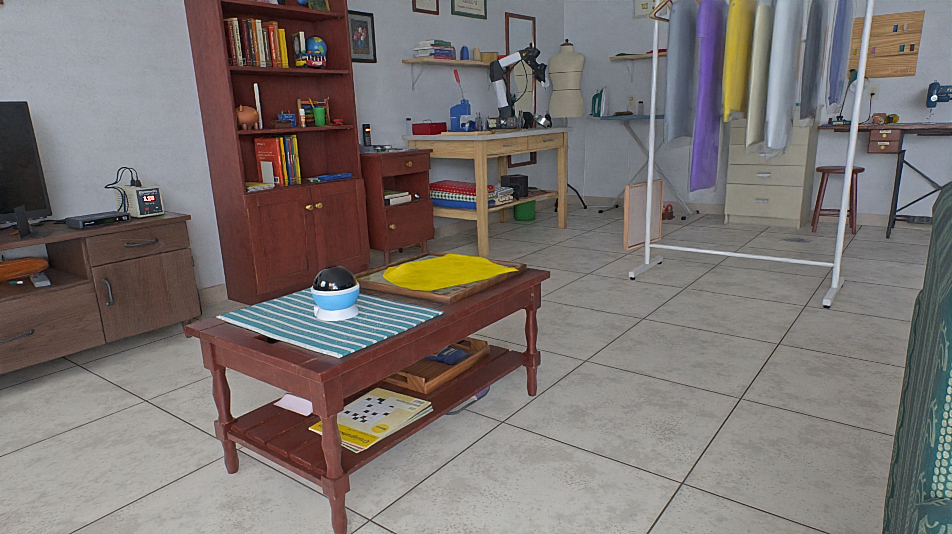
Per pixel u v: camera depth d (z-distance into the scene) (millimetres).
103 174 2758
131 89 2807
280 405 1736
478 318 1752
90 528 1495
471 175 4918
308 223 3309
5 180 2279
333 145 3657
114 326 2448
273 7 3016
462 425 1910
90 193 2726
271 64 3139
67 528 1499
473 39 4720
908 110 4350
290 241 3240
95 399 2180
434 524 1461
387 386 1857
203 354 1608
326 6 3369
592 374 2241
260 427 1640
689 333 2606
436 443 1813
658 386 2130
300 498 1577
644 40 5345
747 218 4816
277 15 3257
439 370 1939
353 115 3496
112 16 2710
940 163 4309
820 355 2344
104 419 2032
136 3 2780
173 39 2928
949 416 579
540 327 2733
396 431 1595
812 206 4844
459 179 4801
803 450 1719
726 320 2746
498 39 4975
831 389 2071
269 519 1501
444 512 1503
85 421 2024
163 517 1524
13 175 2296
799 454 1701
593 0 5541
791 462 1665
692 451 1730
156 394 2201
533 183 5689
